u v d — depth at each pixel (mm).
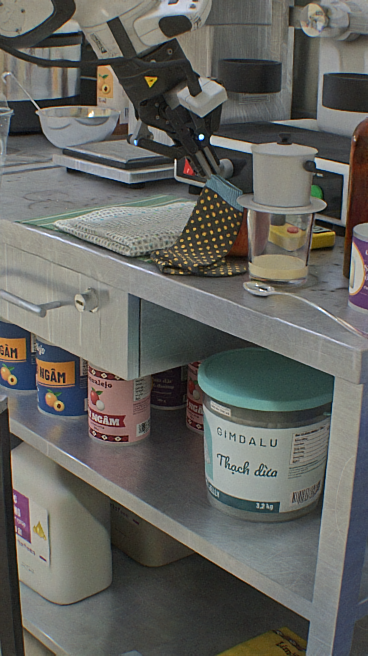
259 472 1197
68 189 1530
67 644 1550
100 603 1663
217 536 1197
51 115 1918
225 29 1547
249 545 1179
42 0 965
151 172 1534
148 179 1534
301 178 1043
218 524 1224
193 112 1012
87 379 1486
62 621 1609
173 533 1237
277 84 1446
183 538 1223
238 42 1572
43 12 973
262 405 1156
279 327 990
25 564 1684
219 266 1135
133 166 1534
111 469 1353
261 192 1055
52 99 2002
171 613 1642
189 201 1460
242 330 1032
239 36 1570
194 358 1313
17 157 1758
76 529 1616
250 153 1374
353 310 1020
